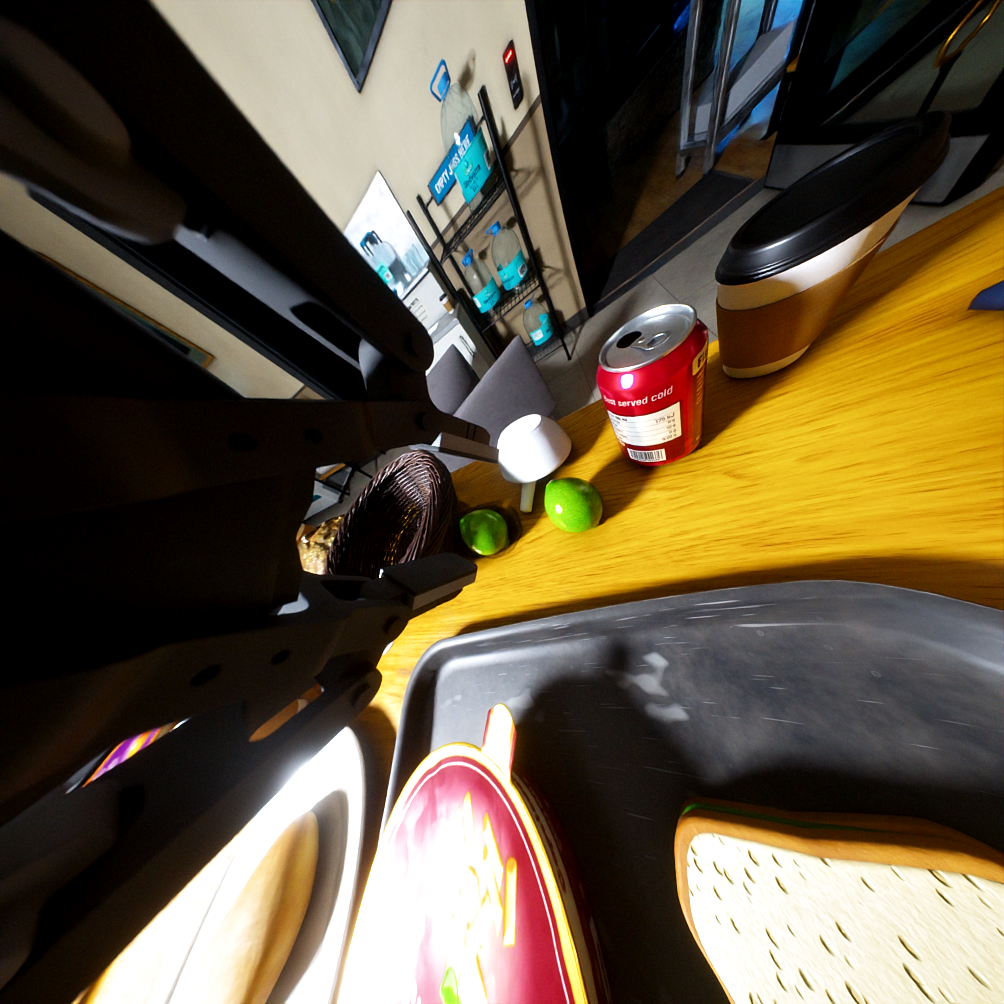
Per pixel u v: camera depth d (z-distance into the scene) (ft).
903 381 0.642
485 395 3.607
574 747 0.613
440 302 6.259
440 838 0.544
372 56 4.535
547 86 4.682
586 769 0.589
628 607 0.620
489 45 4.485
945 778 0.432
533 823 0.473
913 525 0.536
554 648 0.721
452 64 4.567
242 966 0.727
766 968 0.383
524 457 0.925
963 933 0.350
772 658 0.523
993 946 0.345
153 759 0.208
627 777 0.554
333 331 0.223
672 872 0.495
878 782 0.445
